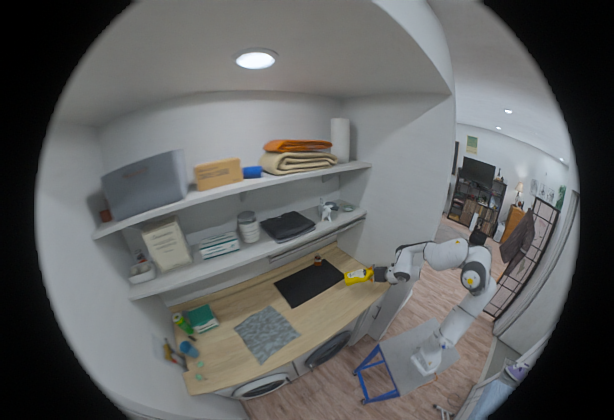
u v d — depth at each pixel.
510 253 0.870
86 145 0.219
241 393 0.593
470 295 0.372
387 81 0.574
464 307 0.382
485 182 2.469
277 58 0.390
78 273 0.138
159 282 0.544
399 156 0.865
